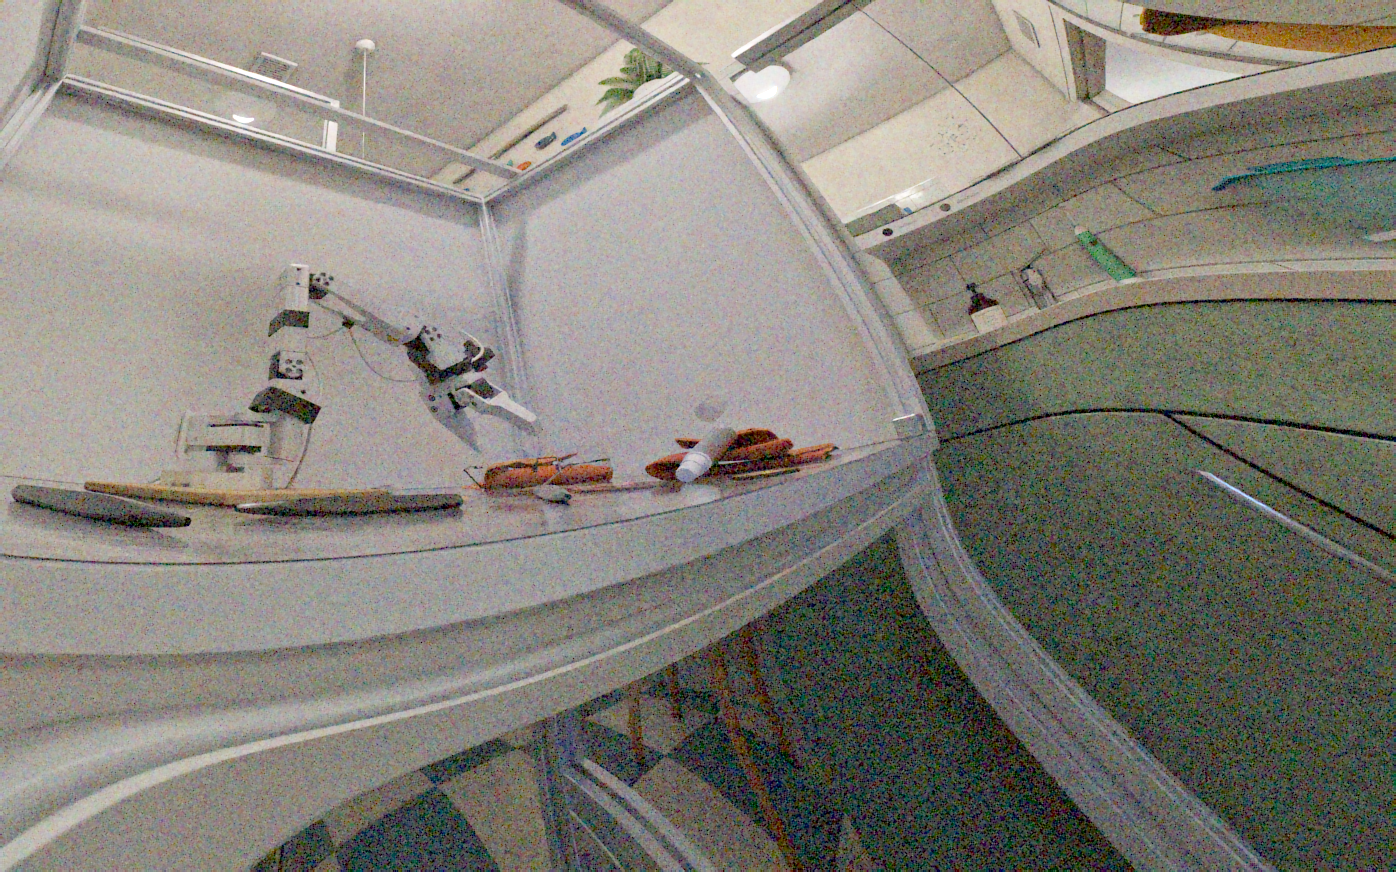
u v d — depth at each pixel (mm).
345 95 2379
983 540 405
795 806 555
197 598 89
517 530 151
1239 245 519
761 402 581
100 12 1907
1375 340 314
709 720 699
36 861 57
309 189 995
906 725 462
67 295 644
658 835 370
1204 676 323
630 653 127
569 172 1052
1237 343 338
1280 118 527
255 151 988
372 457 706
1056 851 406
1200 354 346
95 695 70
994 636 265
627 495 279
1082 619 350
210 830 64
